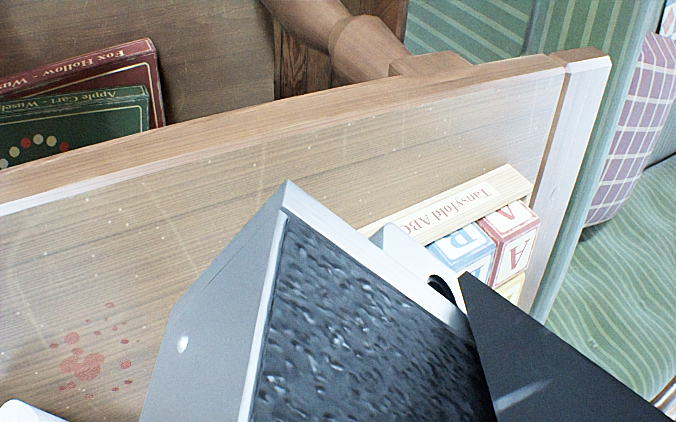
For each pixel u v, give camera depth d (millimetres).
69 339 251
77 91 676
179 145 245
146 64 714
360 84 431
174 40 771
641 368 921
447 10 784
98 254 237
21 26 638
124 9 707
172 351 54
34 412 232
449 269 65
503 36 695
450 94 314
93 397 278
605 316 1001
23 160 640
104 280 246
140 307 266
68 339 250
